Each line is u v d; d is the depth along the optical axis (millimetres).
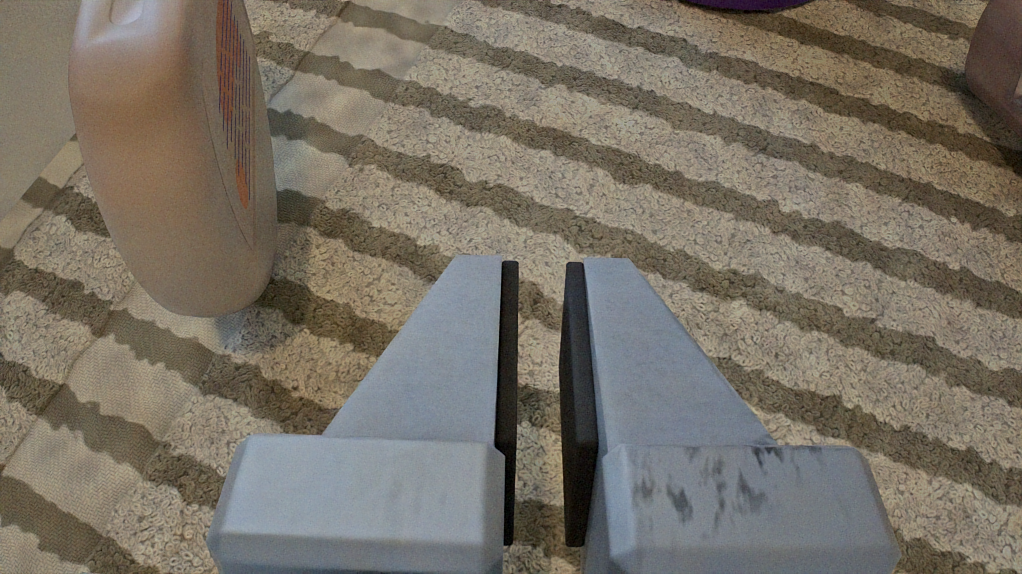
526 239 193
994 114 210
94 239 197
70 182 207
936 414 167
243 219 149
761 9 228
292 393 175
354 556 55
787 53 222
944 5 233
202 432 170
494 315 84
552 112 213
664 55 223
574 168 203
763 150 205
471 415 71
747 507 57
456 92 218
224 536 55
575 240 192
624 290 88
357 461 60
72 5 250
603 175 202
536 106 214
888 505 158
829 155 204
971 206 195
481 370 76
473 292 88
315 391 175
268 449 61
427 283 188
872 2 233
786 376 173
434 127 211
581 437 74
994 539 153
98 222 200
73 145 213
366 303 185
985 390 170
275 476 59
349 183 203
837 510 57
